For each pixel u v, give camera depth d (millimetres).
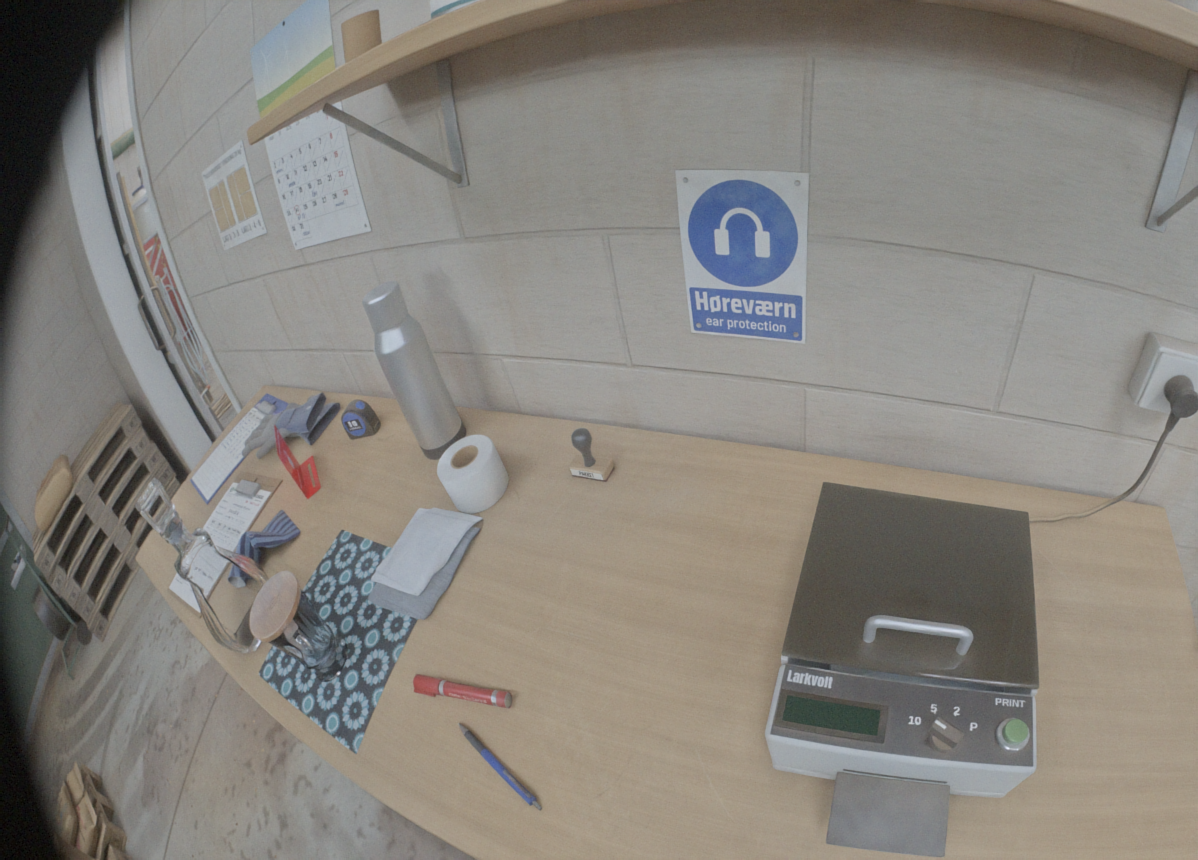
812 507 694
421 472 672
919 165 483
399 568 527
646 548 628
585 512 655
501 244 575
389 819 945
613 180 514
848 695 422
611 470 704
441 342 701
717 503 685
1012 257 539
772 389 709
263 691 380
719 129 471
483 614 535
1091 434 691
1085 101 407
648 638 548
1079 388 644
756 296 609
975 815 450
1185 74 361
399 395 596
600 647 533
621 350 688
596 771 442
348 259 582
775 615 585
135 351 861
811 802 451
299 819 817
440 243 571
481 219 547
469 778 406
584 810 413
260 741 913
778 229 546
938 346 633
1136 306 552
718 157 493
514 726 455
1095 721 519
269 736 941
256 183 441
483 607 541
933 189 499
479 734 440
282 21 246
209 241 503
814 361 670
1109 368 616
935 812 412
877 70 417
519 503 653
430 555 549
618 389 738
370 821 918
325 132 411
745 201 525
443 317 665
